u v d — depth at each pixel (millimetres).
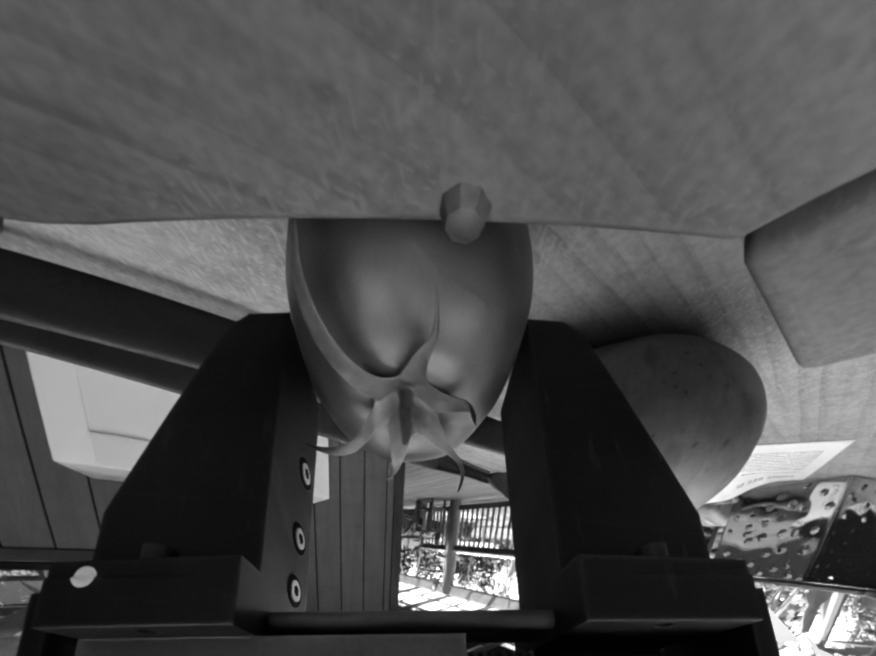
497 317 60
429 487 4744
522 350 77
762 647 58
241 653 56
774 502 268
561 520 63
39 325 90
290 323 72
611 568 54
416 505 6309
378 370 66
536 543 72
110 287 94
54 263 87
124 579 50
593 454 67
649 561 54
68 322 93
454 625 63
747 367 92
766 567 273
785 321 55
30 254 90
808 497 243
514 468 86
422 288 53
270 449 64
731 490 258
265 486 62
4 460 1373
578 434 67
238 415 65
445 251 51
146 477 62
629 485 65
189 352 109
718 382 89
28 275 85
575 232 76
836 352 60
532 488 74
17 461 1397
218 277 99
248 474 62
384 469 2410
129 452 854
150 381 127
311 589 2399
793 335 58
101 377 781
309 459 86
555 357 72
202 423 65
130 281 101
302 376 81
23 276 85
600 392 70
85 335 96
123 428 835
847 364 109
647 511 64
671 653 79
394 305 56
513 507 88
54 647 55
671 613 52
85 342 112
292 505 74
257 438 64
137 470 62
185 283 102
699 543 63
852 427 152
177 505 60
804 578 246
